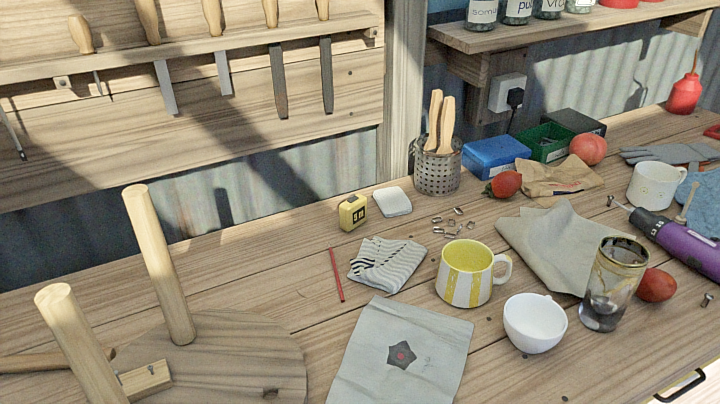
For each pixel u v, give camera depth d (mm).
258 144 985
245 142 970
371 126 1202
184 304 698
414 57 1044
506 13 1029
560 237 965
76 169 849
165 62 796
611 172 1173
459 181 1153
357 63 994
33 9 709
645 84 1634
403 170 1196
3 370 714
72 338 463
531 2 1016
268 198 1157
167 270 650
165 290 663
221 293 861
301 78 955
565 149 1222
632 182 1046
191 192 1069
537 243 921
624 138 1317
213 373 690
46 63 709
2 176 802
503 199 1087
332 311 822
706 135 1315
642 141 1301
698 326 782
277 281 884
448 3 1055
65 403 688
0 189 810
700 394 1419
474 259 867
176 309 687
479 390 694
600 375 710
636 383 699
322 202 1090
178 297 682
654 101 1711
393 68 1035
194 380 681
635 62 1528
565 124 1291
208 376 686
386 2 986
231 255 946
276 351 719
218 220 1141
